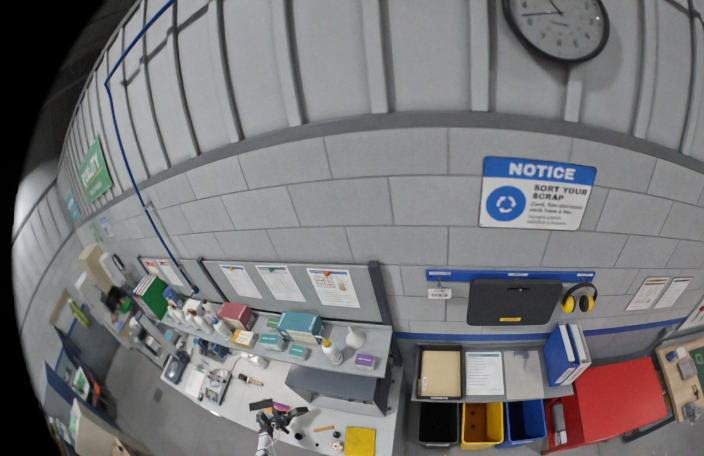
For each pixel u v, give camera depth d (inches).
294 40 21.26
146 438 53.04
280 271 45.76
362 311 51.56
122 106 20.04
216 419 76.32
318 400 58.46
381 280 45.20
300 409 50.57
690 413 36.66
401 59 23.63
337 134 29.27
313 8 18.46
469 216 36.15
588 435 45.16
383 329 53.42
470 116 26.80
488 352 58.72
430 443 58.97
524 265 41.40
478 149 29.49
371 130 28.94
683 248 34.36
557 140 27.15
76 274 53.38
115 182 33.39
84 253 49.98
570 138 26.63
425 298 48.94
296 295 50.38
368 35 20.88
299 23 19.69
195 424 71.23
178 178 33.28
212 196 36.14
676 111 20.07
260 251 44.43
